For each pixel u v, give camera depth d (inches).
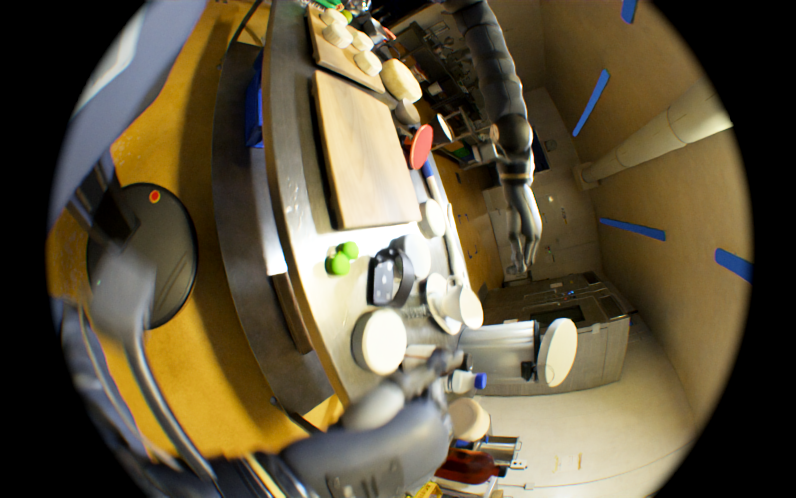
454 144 124.34
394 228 19.30
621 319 56.94
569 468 32.99
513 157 11.78
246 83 30.16
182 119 24.65
